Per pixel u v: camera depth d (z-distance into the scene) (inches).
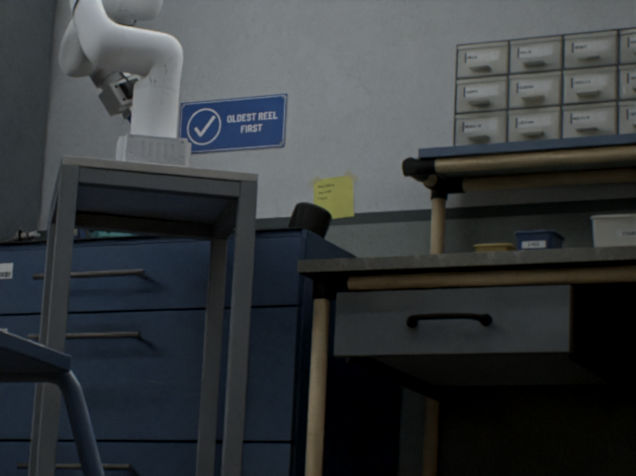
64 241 120.18
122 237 141.25
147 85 128.94
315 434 125.71
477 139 142.56
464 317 120.60
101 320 139.94
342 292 126.89
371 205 154.17
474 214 149.72
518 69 142.29
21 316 143.39
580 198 145.89
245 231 121.71
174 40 130.44
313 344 127.29
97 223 133.94
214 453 131.35
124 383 137.78
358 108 156.76
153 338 137.49
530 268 121.61
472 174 147.70
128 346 138.33
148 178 121.77
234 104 162.39
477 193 150.02
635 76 137.78
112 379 138.34
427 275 124.53
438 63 154.24
